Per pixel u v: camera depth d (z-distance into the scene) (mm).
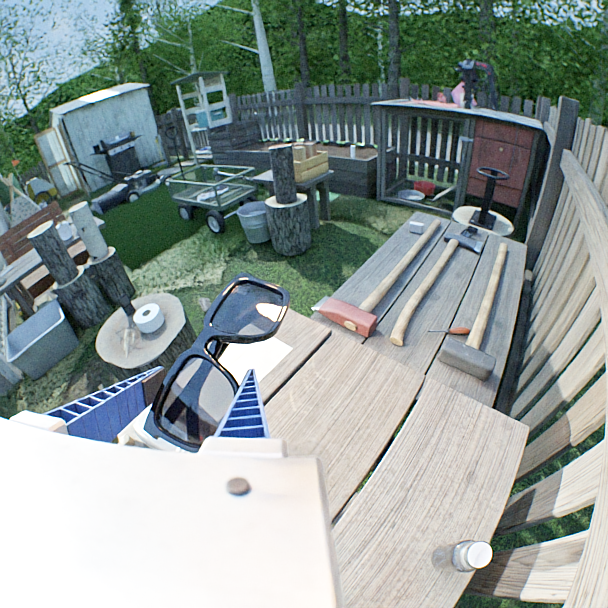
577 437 286
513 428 327
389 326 901
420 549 247
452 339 752
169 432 168
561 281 675
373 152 2981
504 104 1999
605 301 290
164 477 63
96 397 134
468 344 752
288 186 1898
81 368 1631
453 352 722
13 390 1482
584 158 602
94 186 5488
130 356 1174
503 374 896
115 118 5137
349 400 412
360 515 291
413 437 353
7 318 2196
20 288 1841
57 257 1521
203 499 56
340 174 2903
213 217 2493
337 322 924
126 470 63
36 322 1708
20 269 1635
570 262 626
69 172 5758
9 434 67
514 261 1068
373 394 413
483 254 1128
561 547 174
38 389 1483
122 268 1959
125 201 3844
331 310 914
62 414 109
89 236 1690
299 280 2013
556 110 1269
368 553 255
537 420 477
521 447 304
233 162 3873
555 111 1320
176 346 1251
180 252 2574
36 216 2523
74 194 6014
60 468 58
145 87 5207
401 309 950
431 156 2901
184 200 2674
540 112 1735
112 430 127
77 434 100
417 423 367
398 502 294
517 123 1516
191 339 1359
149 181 4052
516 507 352
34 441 67
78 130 4639
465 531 248
